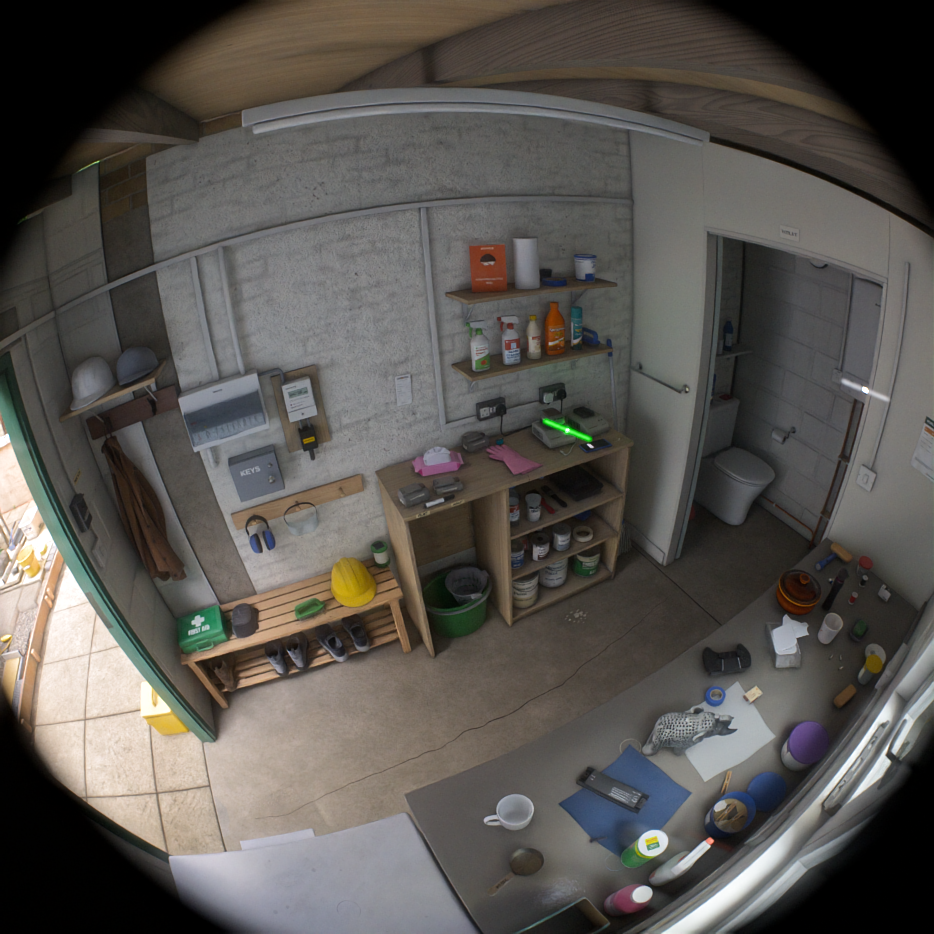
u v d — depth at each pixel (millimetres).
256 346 1781
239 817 1562
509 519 2236
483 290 1988
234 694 2209
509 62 486
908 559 1277
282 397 1919
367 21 419
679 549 2906
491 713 2152
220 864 779
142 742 1812
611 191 2134
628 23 292
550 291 1998
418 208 1806
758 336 2921
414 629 2647
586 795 977
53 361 1234
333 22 394
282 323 1792
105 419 1543
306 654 2326
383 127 1555
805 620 1331
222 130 1266
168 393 1656
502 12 406
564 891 745
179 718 1766
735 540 3043
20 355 947
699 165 1705
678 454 2560
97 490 1557
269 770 1827
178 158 1233
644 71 729
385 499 2250
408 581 2355
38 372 1095
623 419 2901
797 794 697
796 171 1263
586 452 2296
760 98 612
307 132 1432
